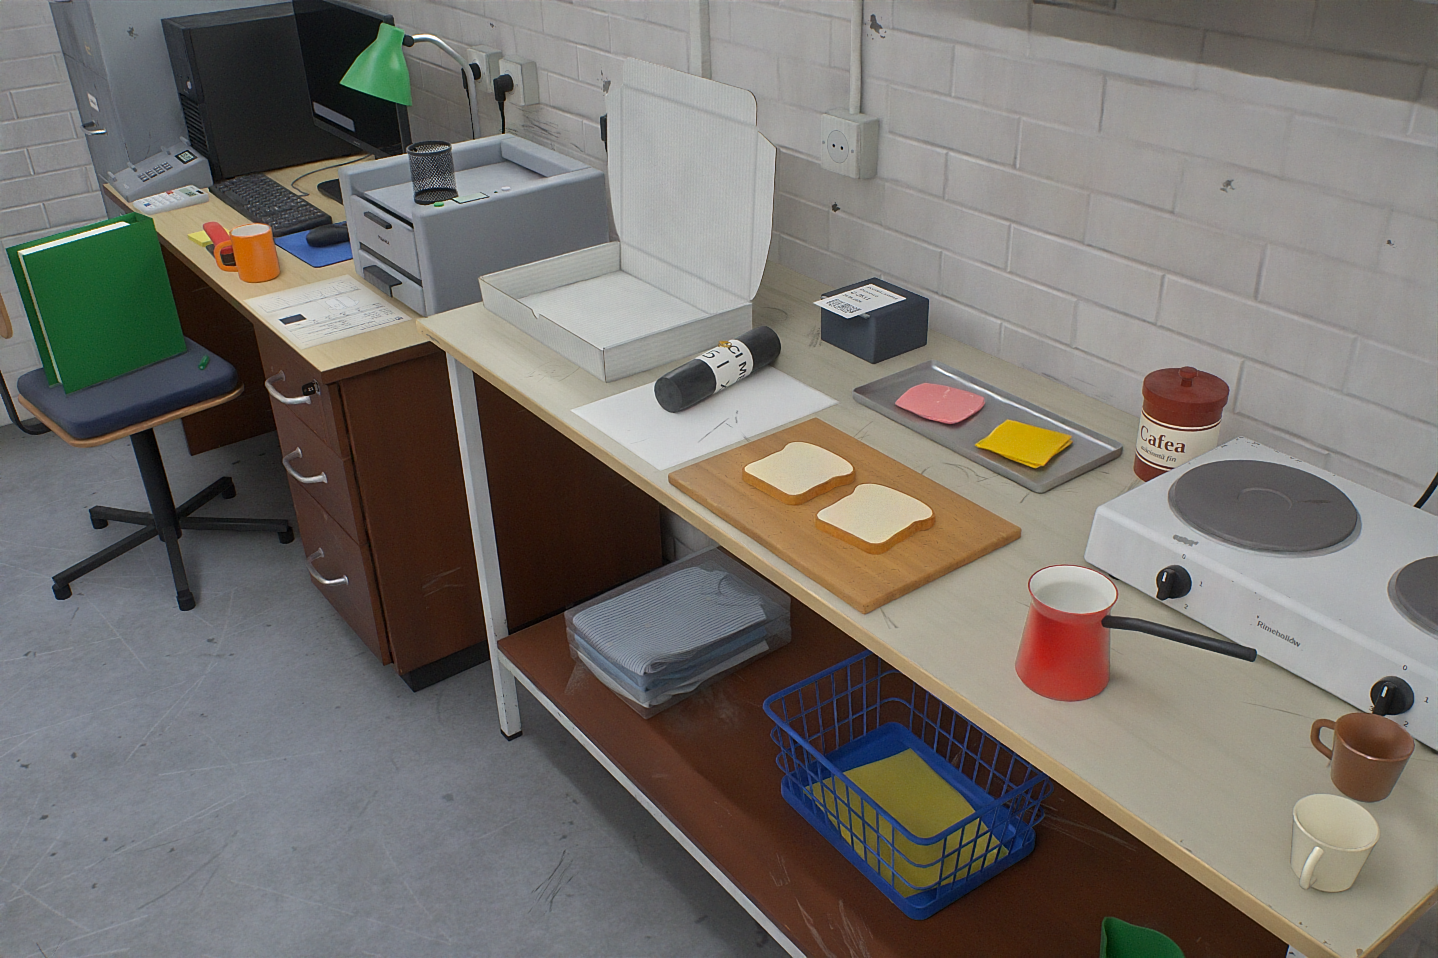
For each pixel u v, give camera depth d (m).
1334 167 1.422
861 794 1.743
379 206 2.482
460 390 2.107
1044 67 1.694
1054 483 1.555
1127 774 1.134
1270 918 1.004
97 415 2.688
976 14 1.757
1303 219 1.471
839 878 1.849
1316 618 1.203
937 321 2.015
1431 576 1.233
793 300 2.100
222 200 3.003
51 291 2.674
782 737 2.112
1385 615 1.198
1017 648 1.293
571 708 2.190
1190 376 1.511
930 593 1.379
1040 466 1.604
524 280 2.128
